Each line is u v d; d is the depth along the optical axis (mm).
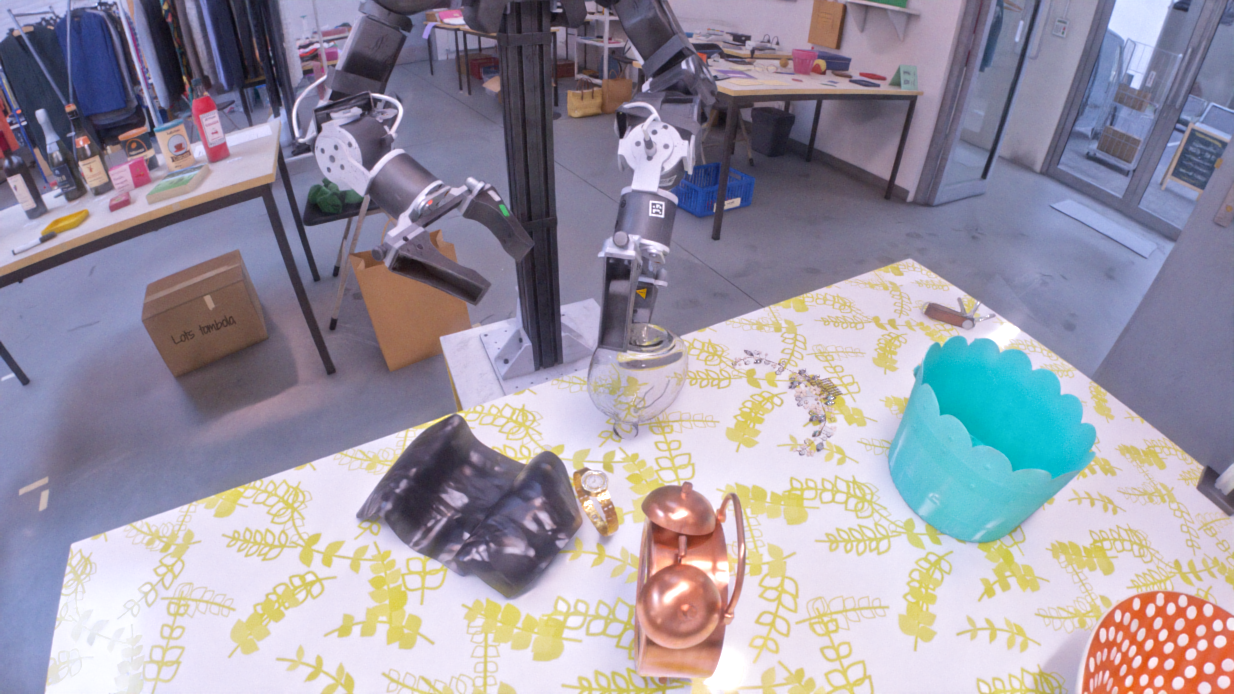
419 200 429
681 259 2322
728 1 3728
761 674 352
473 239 2446
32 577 957
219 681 314
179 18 2097
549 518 412
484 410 565
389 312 1571
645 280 536
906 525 452
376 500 426
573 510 437
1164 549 398
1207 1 2332
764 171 3318
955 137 2744
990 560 415
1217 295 849
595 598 403
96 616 331
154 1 2051
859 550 434
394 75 6546
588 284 2140
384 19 523
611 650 369
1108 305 2234
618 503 477
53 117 2558
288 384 1635
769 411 572
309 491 468
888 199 3086
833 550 435
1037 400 460
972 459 384
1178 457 497
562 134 3846
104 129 2901
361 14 6461
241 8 2290
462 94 5167
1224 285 828
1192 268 875
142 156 1229
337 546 424
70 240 966
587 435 541
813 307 737
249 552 408
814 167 3468
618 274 448
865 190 3181
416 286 1578
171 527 416
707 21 4022
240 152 1401
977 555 421
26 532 1056
